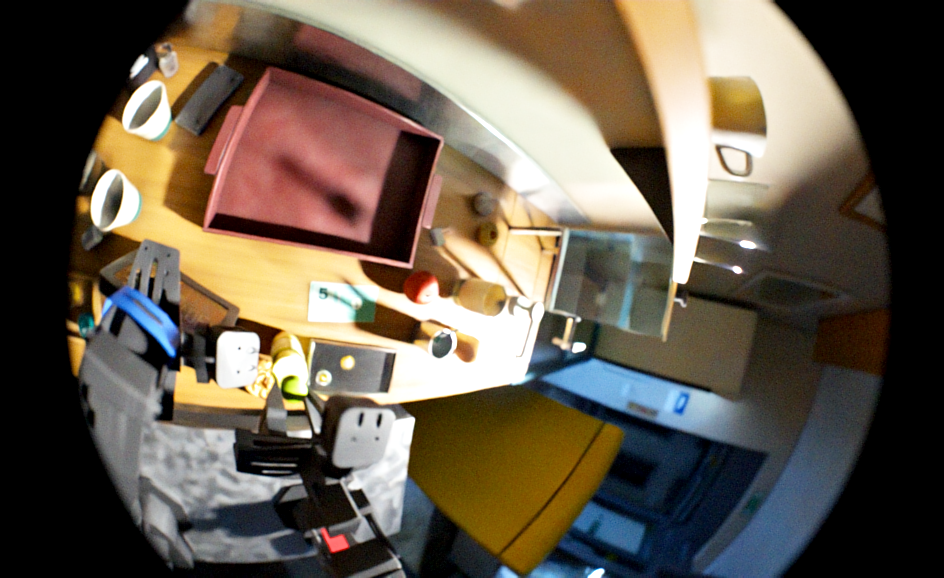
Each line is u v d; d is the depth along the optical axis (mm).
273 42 133
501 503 753
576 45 169
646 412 1753
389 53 219
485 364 720
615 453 884
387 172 381
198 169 159
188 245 174
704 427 1343
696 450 4366
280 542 247
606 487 5915
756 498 679
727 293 949
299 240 303
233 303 242
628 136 300
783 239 282
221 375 114
